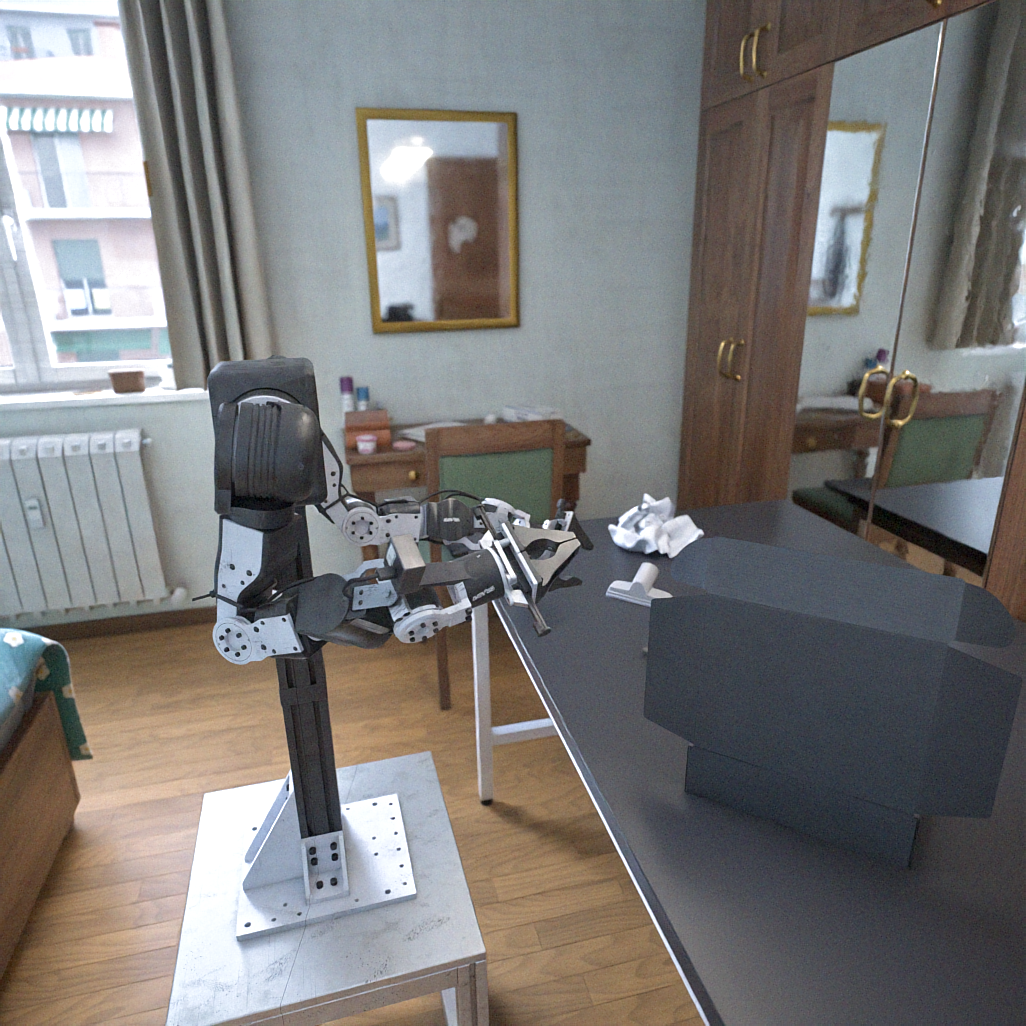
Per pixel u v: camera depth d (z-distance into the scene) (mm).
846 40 1663
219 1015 913
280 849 1077
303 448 736
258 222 2518
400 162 2545
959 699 692
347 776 1330
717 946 677
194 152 2332
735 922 701
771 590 760
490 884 1681
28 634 1689
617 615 1299
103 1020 1394
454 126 2551
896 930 690
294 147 2473
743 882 745
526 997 1423
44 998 1437
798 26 1819
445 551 2379
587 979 1457
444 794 1965
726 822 824
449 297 2730
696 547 811
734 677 800
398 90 2495
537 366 2921
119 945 1546
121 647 2742
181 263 2400
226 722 2287
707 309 2386
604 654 1173
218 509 753
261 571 787
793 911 711
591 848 1778
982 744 696
